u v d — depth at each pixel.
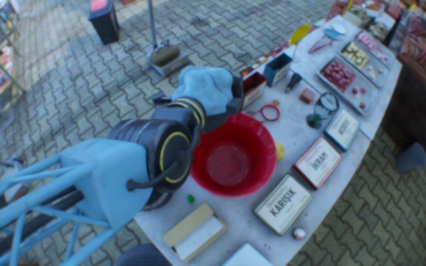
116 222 0.149
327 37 1.153
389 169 1.552
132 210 0.166
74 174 0.118
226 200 0.705
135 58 1.987
